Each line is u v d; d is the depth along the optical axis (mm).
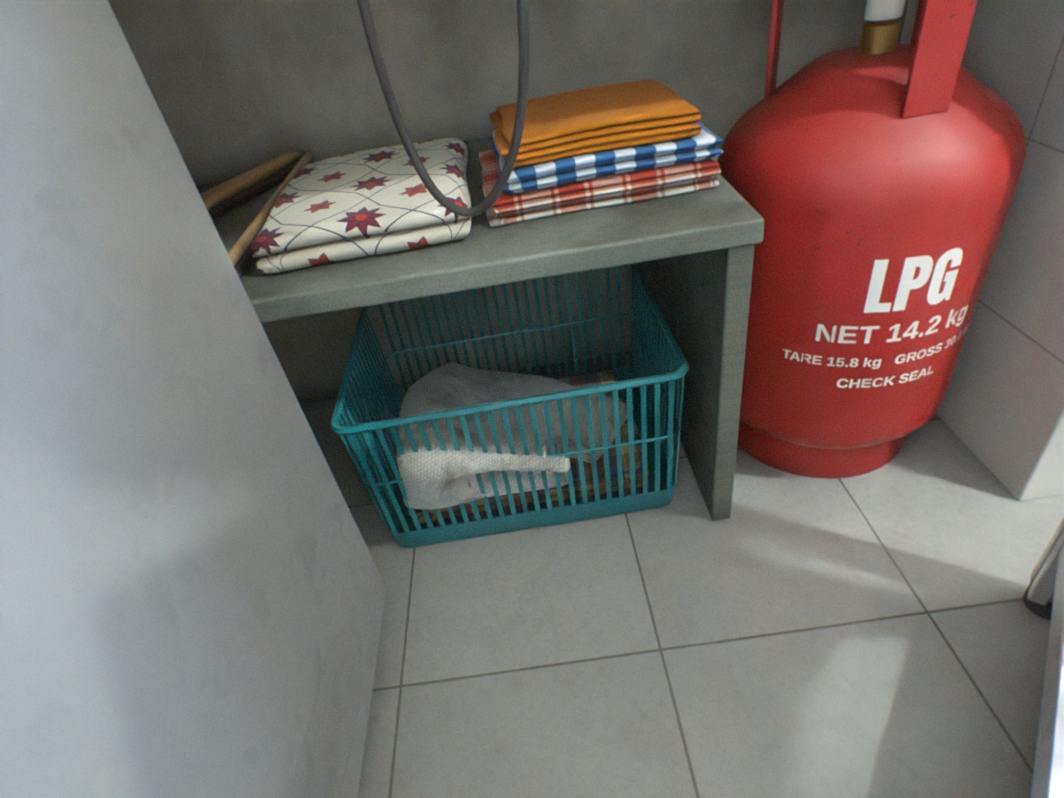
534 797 600
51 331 287
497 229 632
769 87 692
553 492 864
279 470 498
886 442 842
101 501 302
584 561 810
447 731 662
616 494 876
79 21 340
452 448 753
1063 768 442
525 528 861
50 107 309
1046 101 657
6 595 244
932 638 667
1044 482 768
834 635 685
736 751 607
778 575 753
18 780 237
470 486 795
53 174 304
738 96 909
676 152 615
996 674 629
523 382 992
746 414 838
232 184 808
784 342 732
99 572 294
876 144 592
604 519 860
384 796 620
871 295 654
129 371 337
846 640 678
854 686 639
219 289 447
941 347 710
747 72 890
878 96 603
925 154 581
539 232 611
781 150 640
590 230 597
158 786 310
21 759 240
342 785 525
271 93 865
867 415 752
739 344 658
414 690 703
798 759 594
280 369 530
